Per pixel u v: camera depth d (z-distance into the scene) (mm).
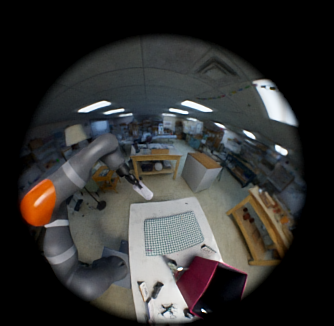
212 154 2179
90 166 199
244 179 1874
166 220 553
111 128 4772
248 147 2384
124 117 4767
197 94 881
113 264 235
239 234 793
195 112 2521
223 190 1837
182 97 1226
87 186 1081
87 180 214
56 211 84
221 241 805
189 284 126
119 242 810
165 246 405
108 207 1262
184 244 412
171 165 2013
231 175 2572
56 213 83
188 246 398
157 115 5221
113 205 1321
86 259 382
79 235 630
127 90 831
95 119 2559
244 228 702
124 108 2311
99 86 405
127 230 999
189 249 385
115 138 258
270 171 1300
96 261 202
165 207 682
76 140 456
